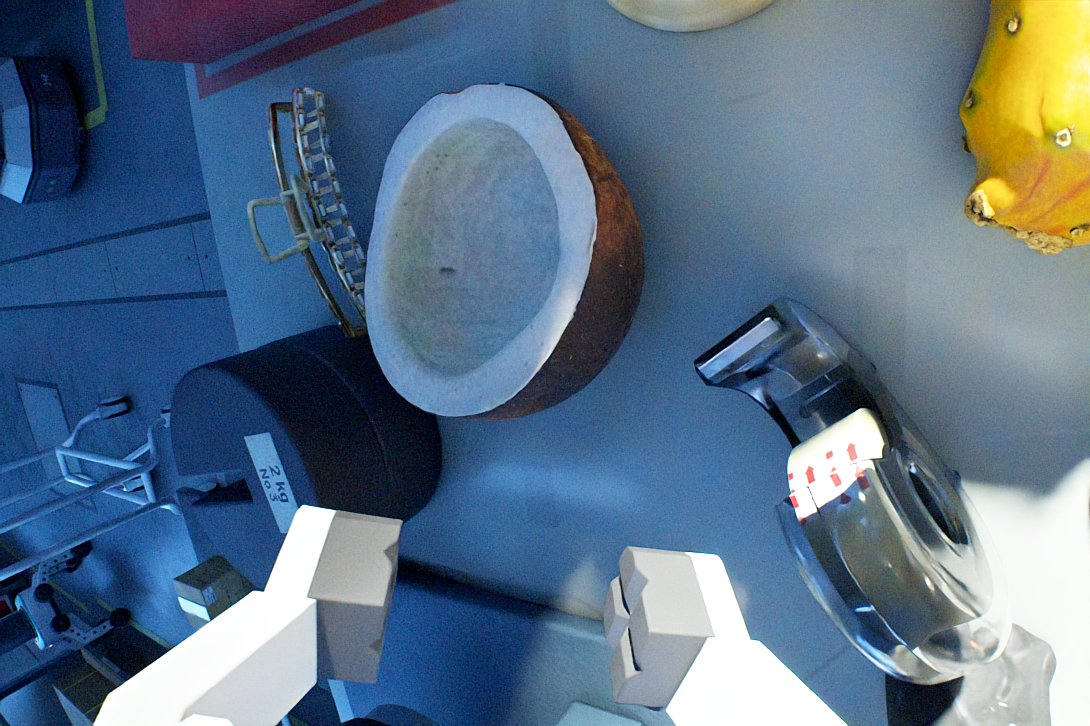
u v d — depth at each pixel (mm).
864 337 175
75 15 1774
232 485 280
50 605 2720
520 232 209
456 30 214
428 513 289
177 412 249
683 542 224
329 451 221
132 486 2183
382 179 196
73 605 3493
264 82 269
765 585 212
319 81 252
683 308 200
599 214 149
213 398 231
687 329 201
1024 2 101
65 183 1918
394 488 249
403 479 253
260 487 231
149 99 1656
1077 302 146
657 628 80
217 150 298
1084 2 91
